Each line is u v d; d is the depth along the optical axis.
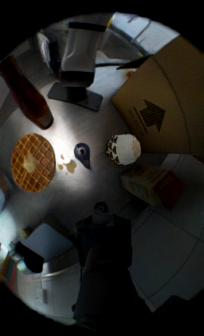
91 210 0.298
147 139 0.260
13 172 0.156
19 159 0.165
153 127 0.206
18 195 0.181
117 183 0.322
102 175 0.294
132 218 0.288
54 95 0.175
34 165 0.185
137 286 0.089
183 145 0.153
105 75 0.228
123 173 0.307
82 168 0.264
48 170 0.210
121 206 0.350
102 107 0.254
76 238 0.119
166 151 0.219
